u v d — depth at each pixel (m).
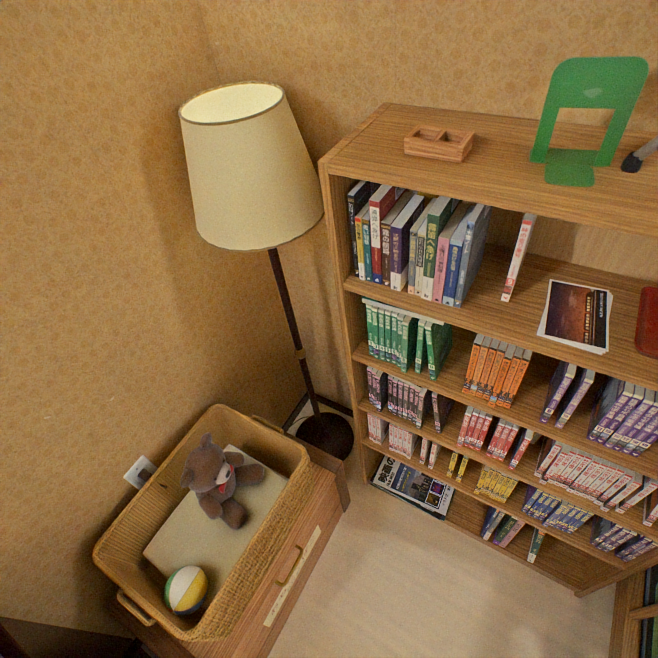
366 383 1.184
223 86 0.821
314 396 1.521
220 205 0.785
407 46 0.691
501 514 1.200
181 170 0.925
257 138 0.719
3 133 0.623
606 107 0.494
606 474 0.845
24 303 0.724
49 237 0.726
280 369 1.629
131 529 1.049
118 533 1.015
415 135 0.620
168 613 0.906
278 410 1.727
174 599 0.915
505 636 1.289
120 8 0.710
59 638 0.954
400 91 0.749
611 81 0.474
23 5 0.597
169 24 0.794
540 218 0.765
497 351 0.759
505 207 0.530
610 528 0.985
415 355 0.975
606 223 0.479
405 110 0.733
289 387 1.749
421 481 1.542
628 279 0.748
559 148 0.589
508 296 0.732
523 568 1.405
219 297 1.176
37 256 0.719
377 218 0.694
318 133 0.904
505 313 0.724
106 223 0.810
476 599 1.361
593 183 0.518
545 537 1.395
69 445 0.895
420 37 0.671
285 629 1.360
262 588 1.087
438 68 0.690
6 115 0.619
